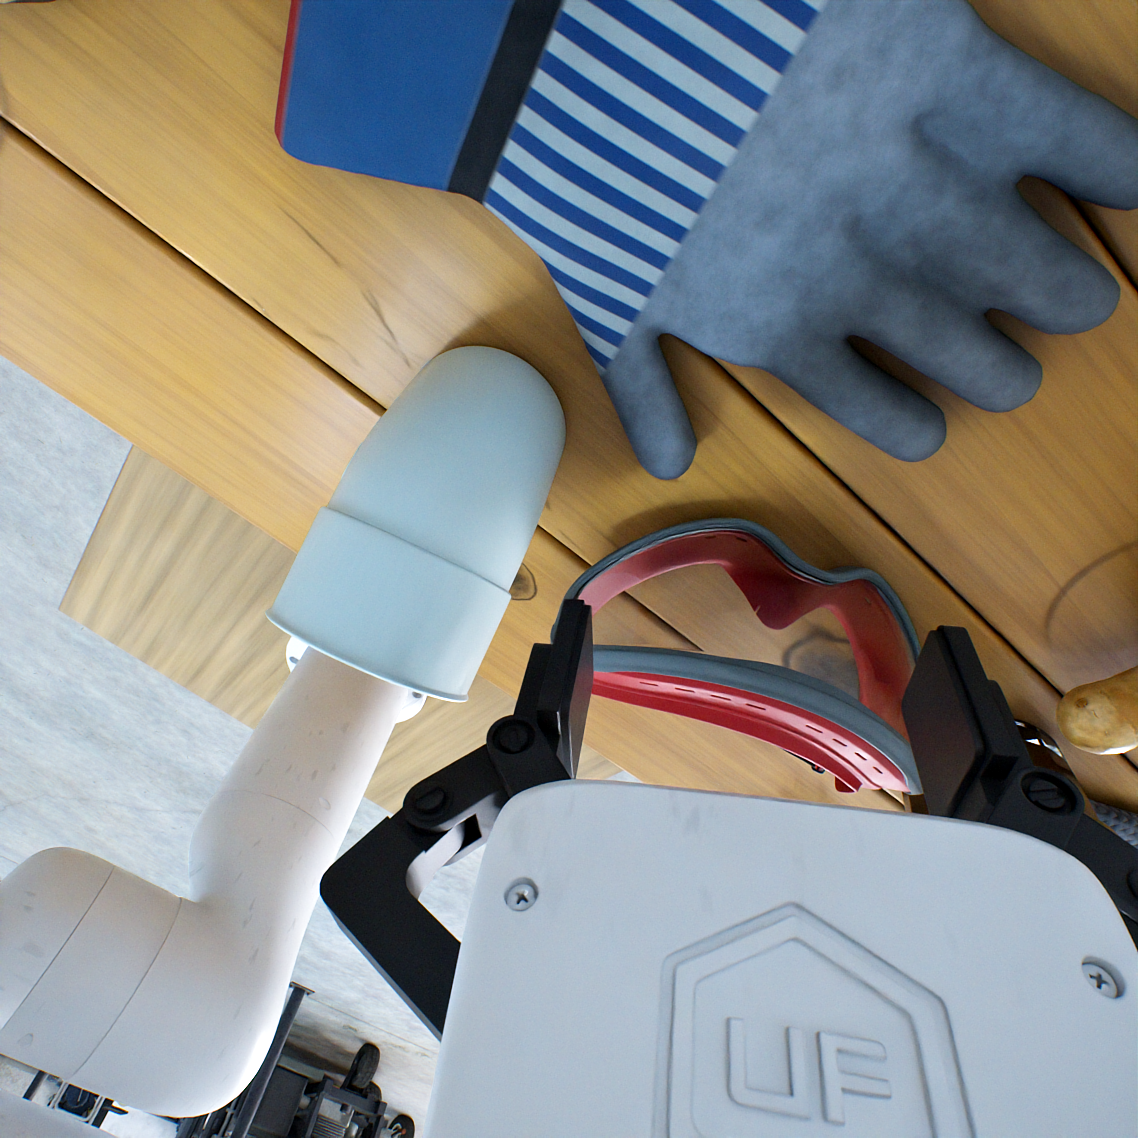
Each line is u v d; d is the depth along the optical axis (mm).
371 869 131
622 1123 80
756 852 105
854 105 163
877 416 207
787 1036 86
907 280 186
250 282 241
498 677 353
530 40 171
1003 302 185
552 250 193
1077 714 255
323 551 187
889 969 92
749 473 252
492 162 188
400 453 192
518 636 331
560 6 166
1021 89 157
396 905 125
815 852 105
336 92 183
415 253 224
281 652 585
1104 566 249
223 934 374
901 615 264
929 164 171
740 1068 83
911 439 213
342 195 216
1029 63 156
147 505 502
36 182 231
